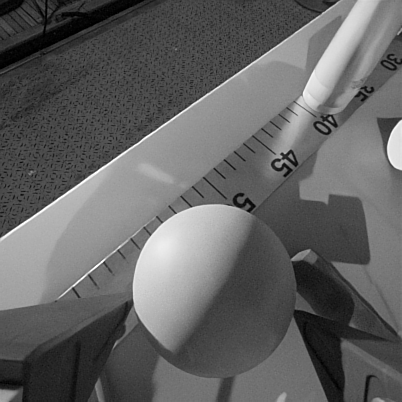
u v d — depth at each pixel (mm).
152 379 110
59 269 128
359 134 170
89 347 58
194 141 164
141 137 1227
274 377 112
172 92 1358
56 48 1497
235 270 67
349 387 58
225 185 150
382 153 164
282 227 141
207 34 1573
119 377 110
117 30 1565
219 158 159
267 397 108
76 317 57
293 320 121
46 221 139
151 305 70
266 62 198
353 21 121
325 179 155
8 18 1580
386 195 151
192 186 149
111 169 154
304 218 144
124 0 1752
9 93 1322
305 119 173
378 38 122
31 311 58
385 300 126
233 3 1719
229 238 72
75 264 130
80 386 55
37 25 1560
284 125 170
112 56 1465
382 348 59
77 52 1472
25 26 1553
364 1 113
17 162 1150
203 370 68
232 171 154
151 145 162
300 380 111
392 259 135
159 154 159
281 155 160
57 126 1242
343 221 144
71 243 134
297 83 189
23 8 1628
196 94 1356
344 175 156
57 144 1197
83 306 67
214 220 78
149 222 139
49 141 1203
